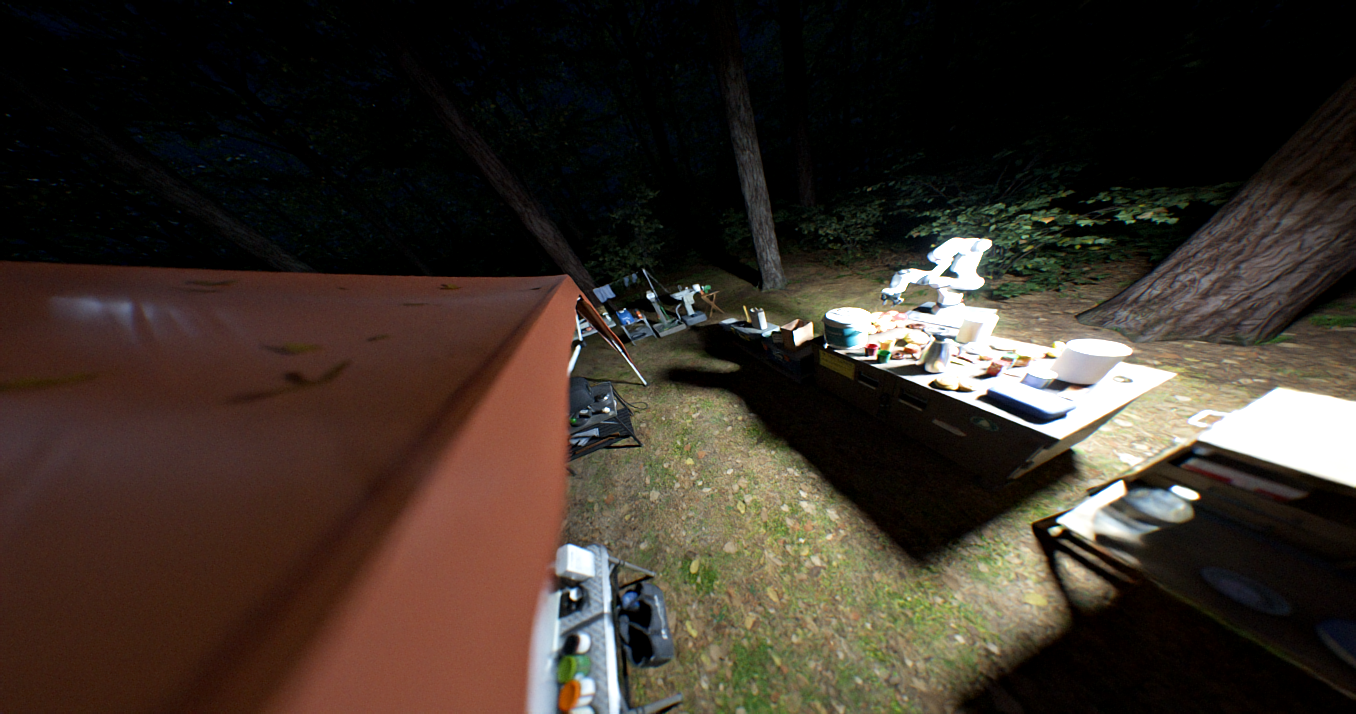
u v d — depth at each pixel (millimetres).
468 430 268
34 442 271
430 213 23703
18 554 172
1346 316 1683
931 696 923
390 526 172
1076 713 831
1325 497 660
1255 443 660
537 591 232
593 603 930
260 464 248
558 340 784
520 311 868
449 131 4600
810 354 2387
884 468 1655
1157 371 1081
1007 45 12097
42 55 5552
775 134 18423
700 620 1257
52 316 550
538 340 617
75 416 313
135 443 277
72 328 524
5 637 134
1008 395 1105
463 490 221
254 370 456
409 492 197
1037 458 1177
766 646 1130
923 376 1396
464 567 190
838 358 1860
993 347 1431
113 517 198
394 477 214
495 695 166
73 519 196
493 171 5011
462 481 225
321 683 113
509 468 283
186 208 4075
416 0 9909
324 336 632
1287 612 599
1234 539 721
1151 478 852
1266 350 1670
